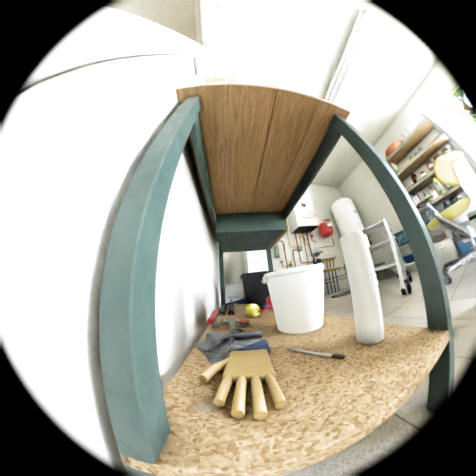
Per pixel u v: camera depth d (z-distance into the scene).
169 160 0.151
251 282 0.859
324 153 0.417
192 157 0.471
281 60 0.800
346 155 2.034
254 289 0.839
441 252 0.641
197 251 0.568
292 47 0.647
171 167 0.159
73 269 0.066
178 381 0.136
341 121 0.282
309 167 0.537
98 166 0.091
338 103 1.167
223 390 0.113
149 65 0.111
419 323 0.244
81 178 0.072
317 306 0.330
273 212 0.929
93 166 0.084
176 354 0.227
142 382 0.055
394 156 1.196
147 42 0.072
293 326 0.326
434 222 0.471
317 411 0.067
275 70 0.916
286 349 0.240
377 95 0.858
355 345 0.168
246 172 0.578
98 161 0.089
